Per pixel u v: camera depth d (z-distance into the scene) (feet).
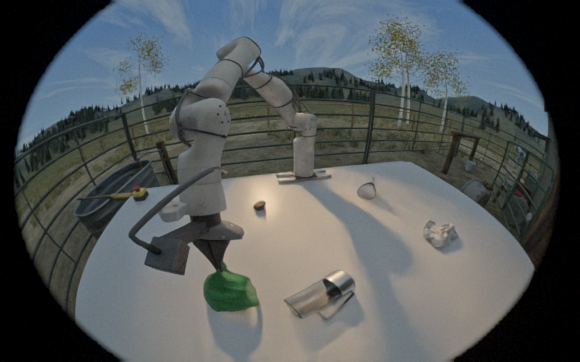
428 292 0.729
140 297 0.700
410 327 0.479
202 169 0.706
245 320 0.744
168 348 0.303
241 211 1.953
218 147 0.771
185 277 1.046
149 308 0.630
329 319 0.741
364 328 0.609
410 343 0.321
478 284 0.490
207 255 0.808
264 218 1.833
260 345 0.539
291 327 0.699
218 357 0.371
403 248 1.261
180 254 0.429
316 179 2.635
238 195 2.282
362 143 13.921
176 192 0.428
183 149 14.497
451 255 0.989
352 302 0.854
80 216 1.820
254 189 2.422
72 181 9.090
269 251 1.397
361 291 0.934
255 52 1.025
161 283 0.923
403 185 2.352
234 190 2.408
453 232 1.207
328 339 0.572
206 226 0.742
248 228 1.683
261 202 1.943
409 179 2.526
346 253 1.323
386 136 16.086
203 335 0.548
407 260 1.118
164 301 0.756
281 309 0.851
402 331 0.473
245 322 0.727
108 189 3.935
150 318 0.534
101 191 3.528
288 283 1.076
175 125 0.687
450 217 1.500
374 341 0.469
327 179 2.636
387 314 0.675
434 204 1.808
